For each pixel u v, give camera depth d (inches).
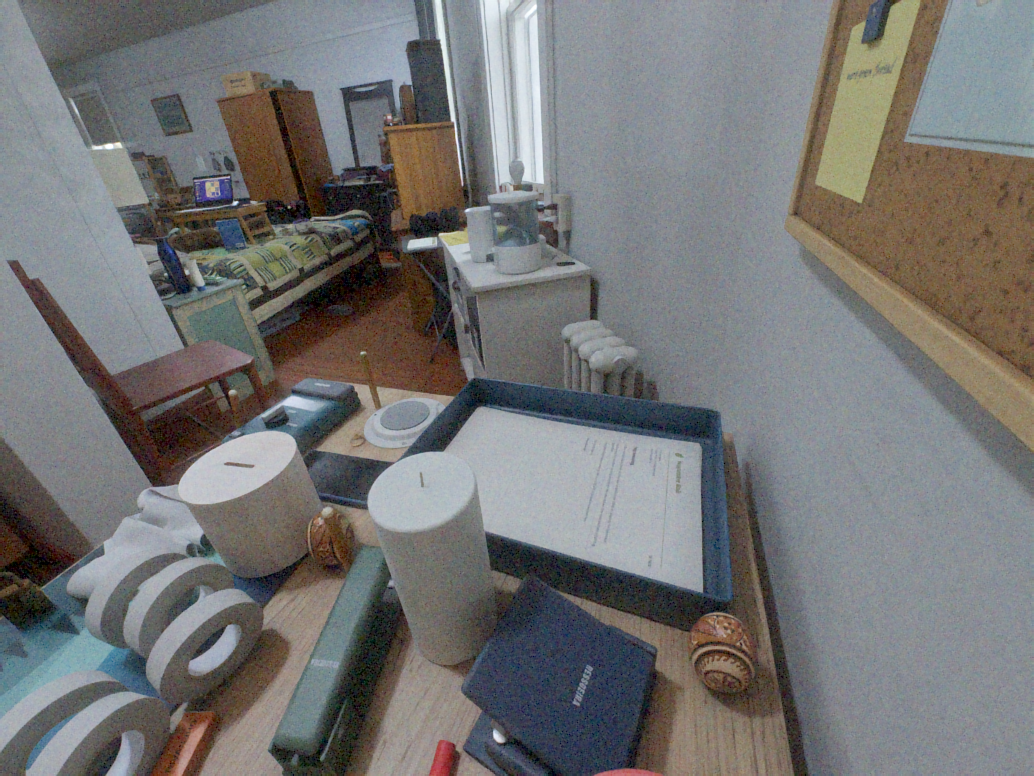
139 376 59.20
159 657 10.67
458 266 55.46
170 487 18.66
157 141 252.47
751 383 21.17
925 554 7.18
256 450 15.74
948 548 6.66
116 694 10.13
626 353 38.86
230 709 11.65
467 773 10.04
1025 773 4.92
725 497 14.52
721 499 14.84
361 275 173.76
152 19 194.30
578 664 10.19
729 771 9.65
